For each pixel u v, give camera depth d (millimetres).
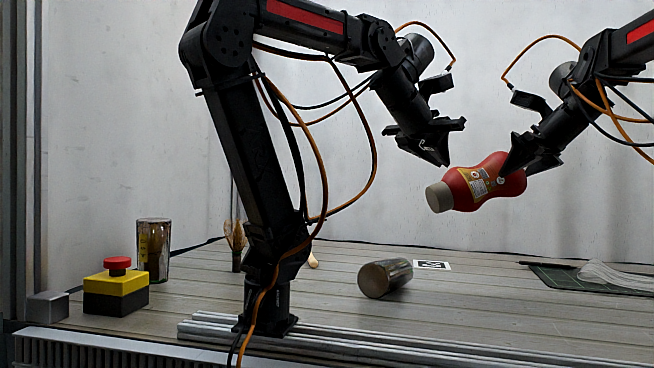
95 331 622
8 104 635
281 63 1402
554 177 1241
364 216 1386
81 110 810
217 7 496
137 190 960
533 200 1265
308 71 1403
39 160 657
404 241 1360
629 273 1078
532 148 745
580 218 1248
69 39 778
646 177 1205
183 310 718
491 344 627
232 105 532
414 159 1345
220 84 522
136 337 607
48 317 638
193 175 1205
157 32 1014
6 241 646
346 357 556
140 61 946
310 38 600
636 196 1217
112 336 614
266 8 552
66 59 774
